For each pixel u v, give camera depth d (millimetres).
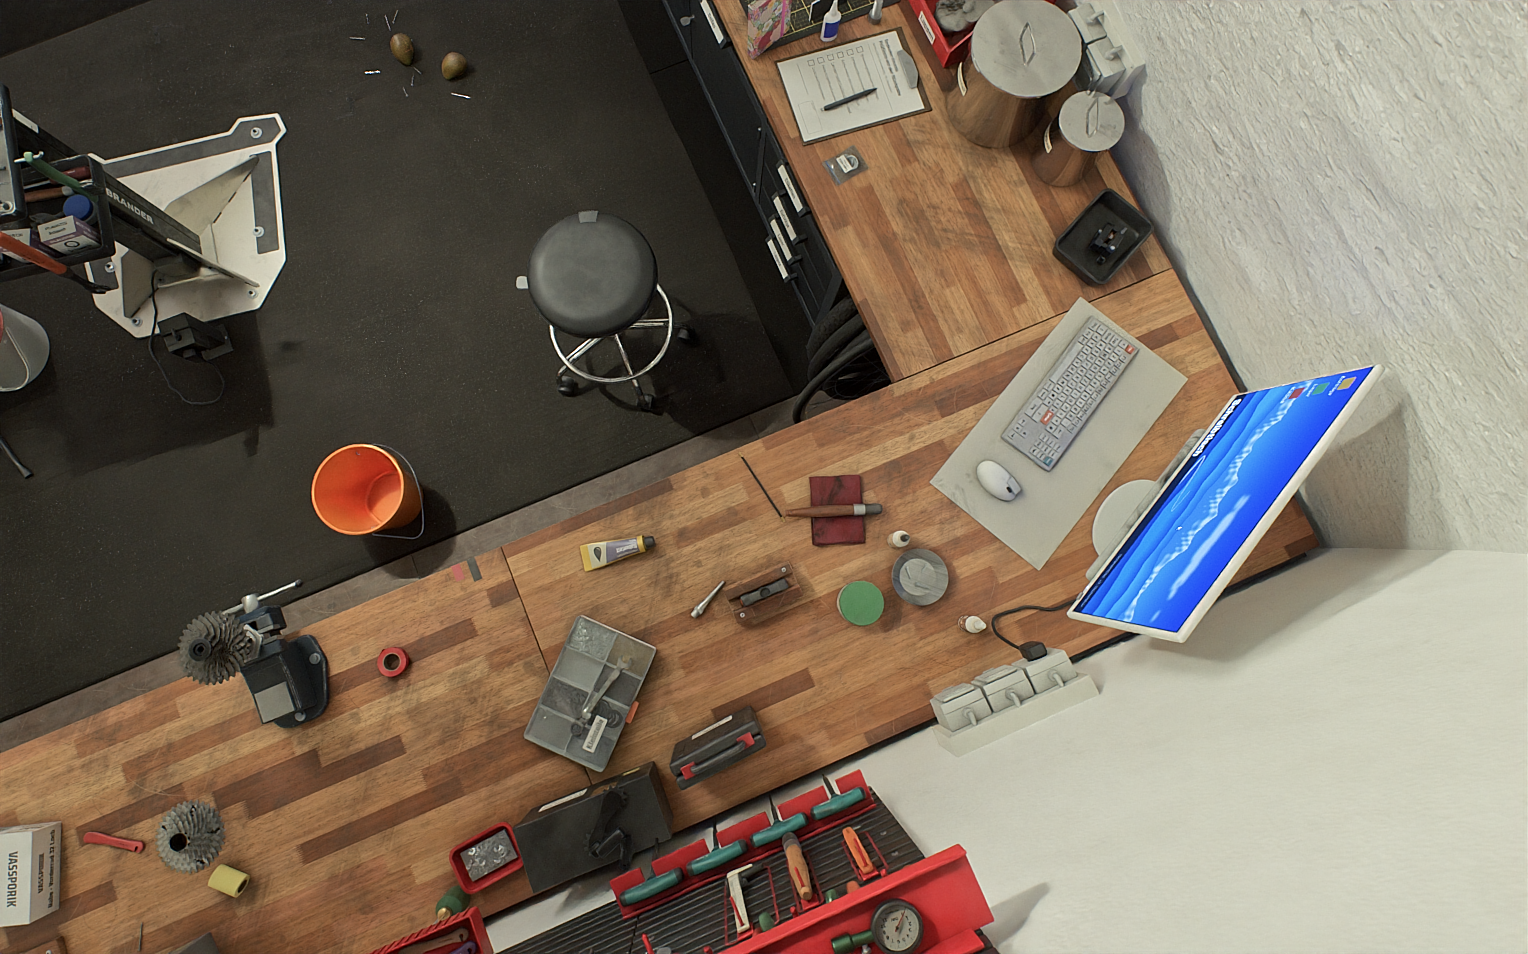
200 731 1741
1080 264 1915
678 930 1178
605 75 2898
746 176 2603
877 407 1861
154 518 2644
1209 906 771
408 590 1790
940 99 1981
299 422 2696
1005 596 1796
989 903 946
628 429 2700
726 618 1785
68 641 2582
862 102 1974
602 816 1563
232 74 2890
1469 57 880
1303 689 1165
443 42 2914
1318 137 1315
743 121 2367
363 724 1746
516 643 1774
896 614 1789
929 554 1786
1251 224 1667
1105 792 1104
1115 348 1869
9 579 2611
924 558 1796
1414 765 860
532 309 2762
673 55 2916
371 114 2869
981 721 1530
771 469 1837
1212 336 1968
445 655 1769
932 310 1898
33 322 2706
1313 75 1242
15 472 2665
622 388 2721
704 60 2521
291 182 2828
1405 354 1367
